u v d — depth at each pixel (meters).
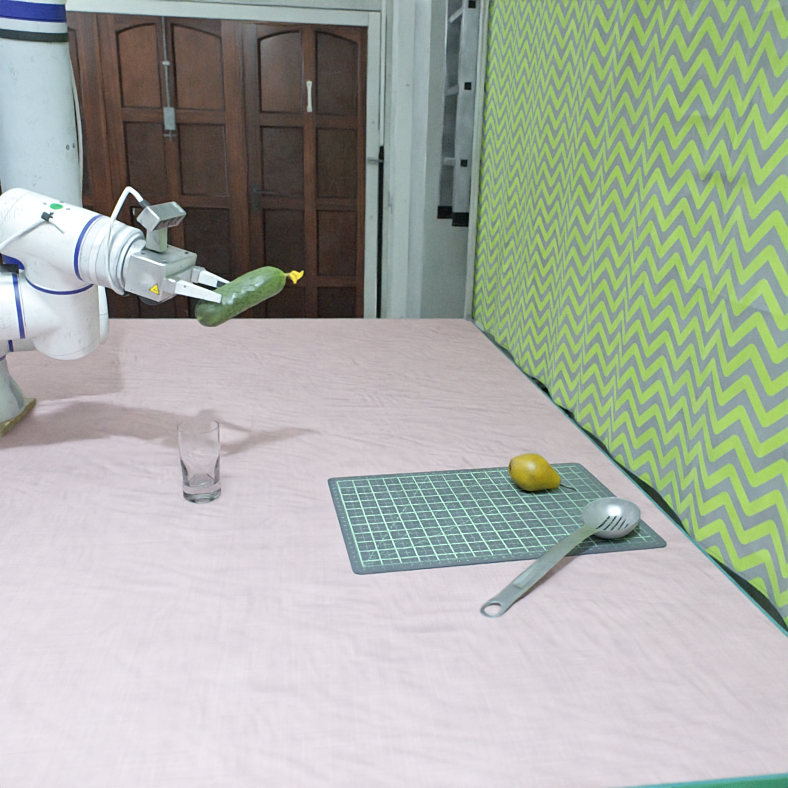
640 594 0.940
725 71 1.010
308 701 0.742
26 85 1.221
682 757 0.686
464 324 2.386
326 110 4.075
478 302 2.411
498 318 2.142
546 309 1.759
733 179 0.987
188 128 4.016
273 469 1.273
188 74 3.936
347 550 1.017
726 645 0.846
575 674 0.791
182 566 0.973
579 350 1.547
